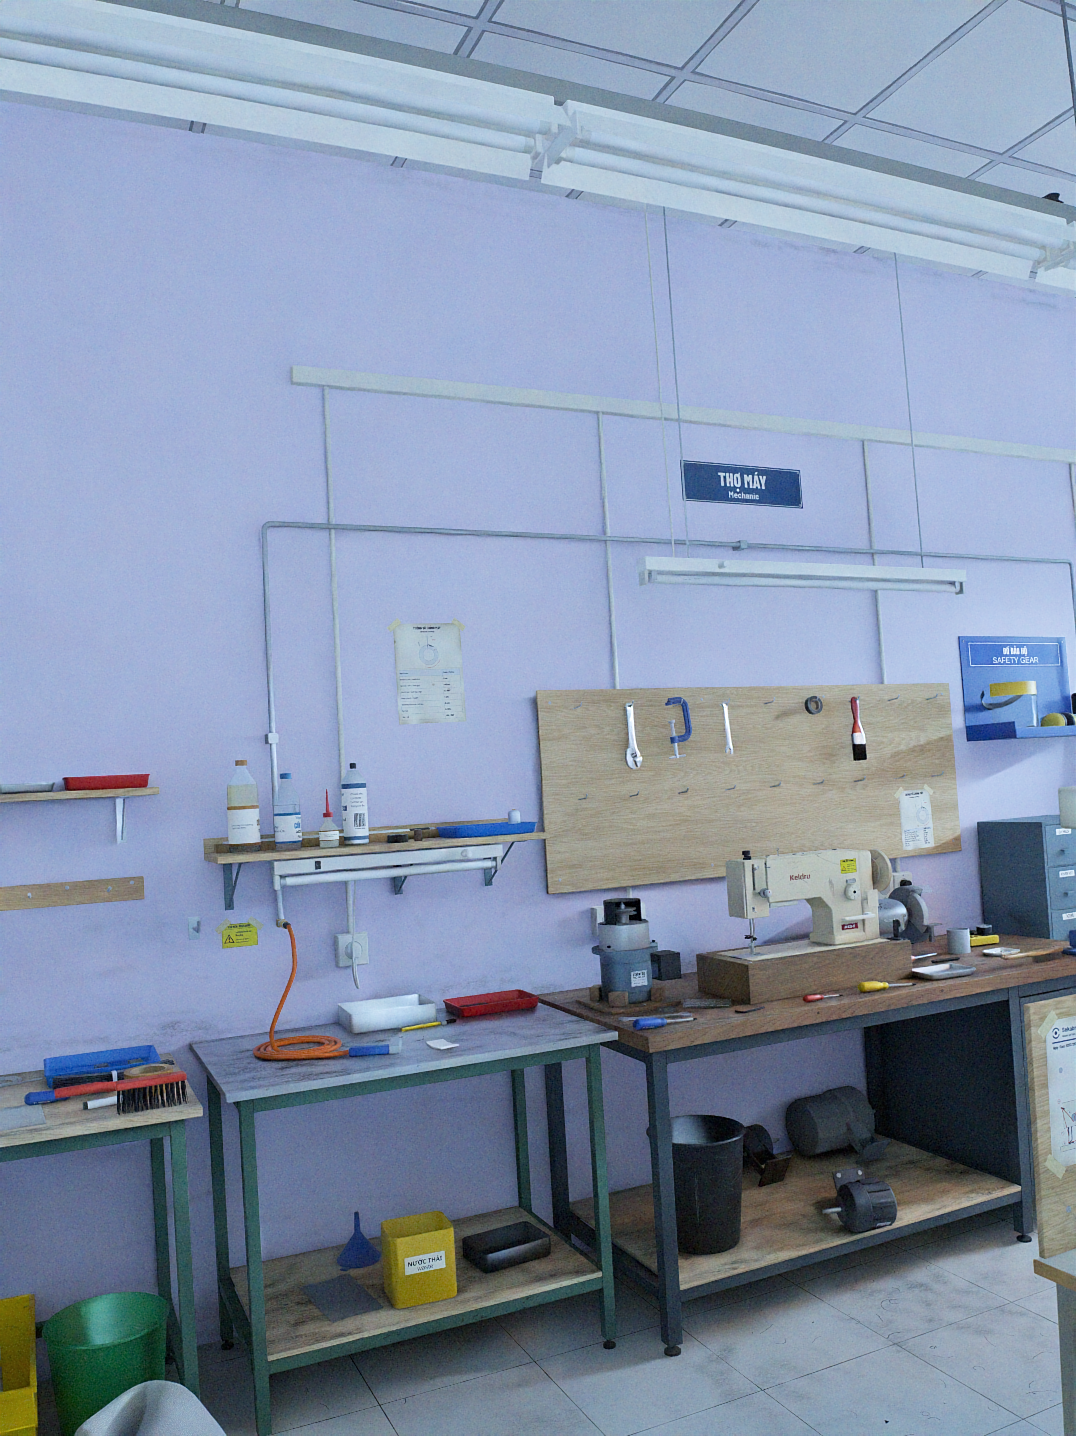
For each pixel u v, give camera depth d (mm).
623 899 3160
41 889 2818
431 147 1825
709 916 3652
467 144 1844
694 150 1855
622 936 3098
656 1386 2587
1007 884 4016
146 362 3046
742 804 3697
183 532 3053
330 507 3213
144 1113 2356
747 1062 3670
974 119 3292
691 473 3758
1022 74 3074
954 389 4302
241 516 3123
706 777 3647
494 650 3410
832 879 3289
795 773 3796
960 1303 2889
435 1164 3206
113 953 2894
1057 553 4468
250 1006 3028
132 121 3076
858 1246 2975
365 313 3322
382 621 3270
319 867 2838
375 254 3350
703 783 3640
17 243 2928
